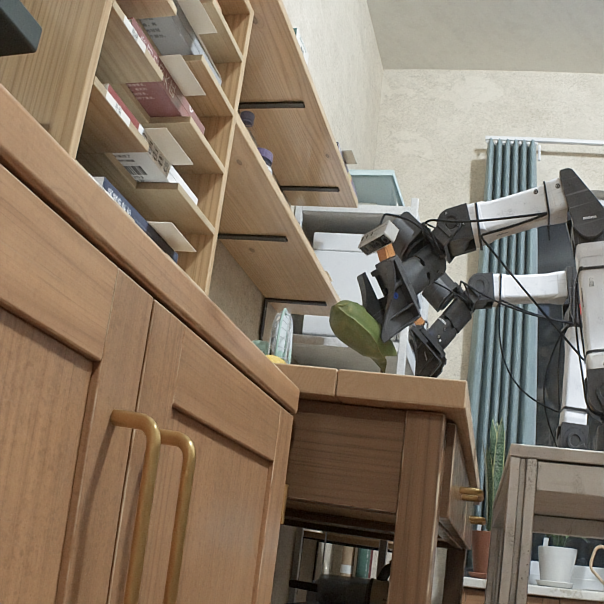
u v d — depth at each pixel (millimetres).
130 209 764
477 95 3611
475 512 3027
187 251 867
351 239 2328
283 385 833
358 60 3205
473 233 1325
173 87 842
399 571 855
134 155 800
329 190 2177
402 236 1371
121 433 490
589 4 3046
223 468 689
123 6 806
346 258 2316
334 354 2299
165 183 849
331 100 2777
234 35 1031
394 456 904
